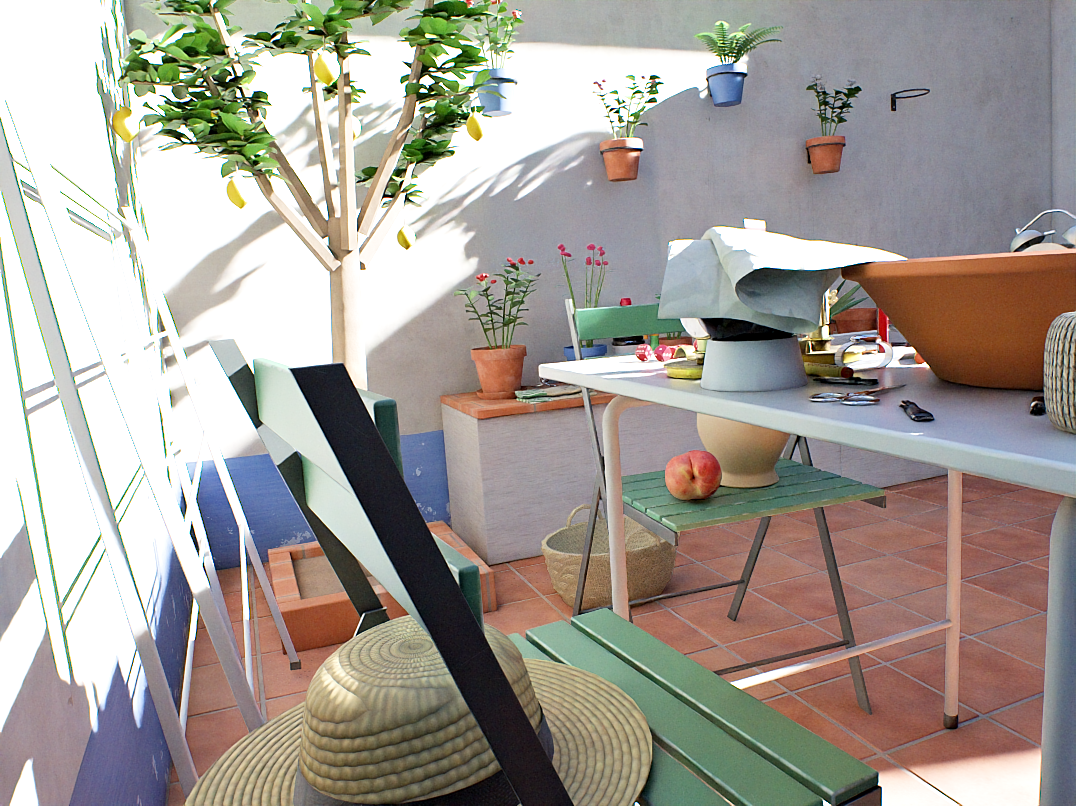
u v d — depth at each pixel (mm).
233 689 868
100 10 1735
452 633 398
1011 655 1657
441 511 2812
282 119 2490
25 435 788
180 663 1851
